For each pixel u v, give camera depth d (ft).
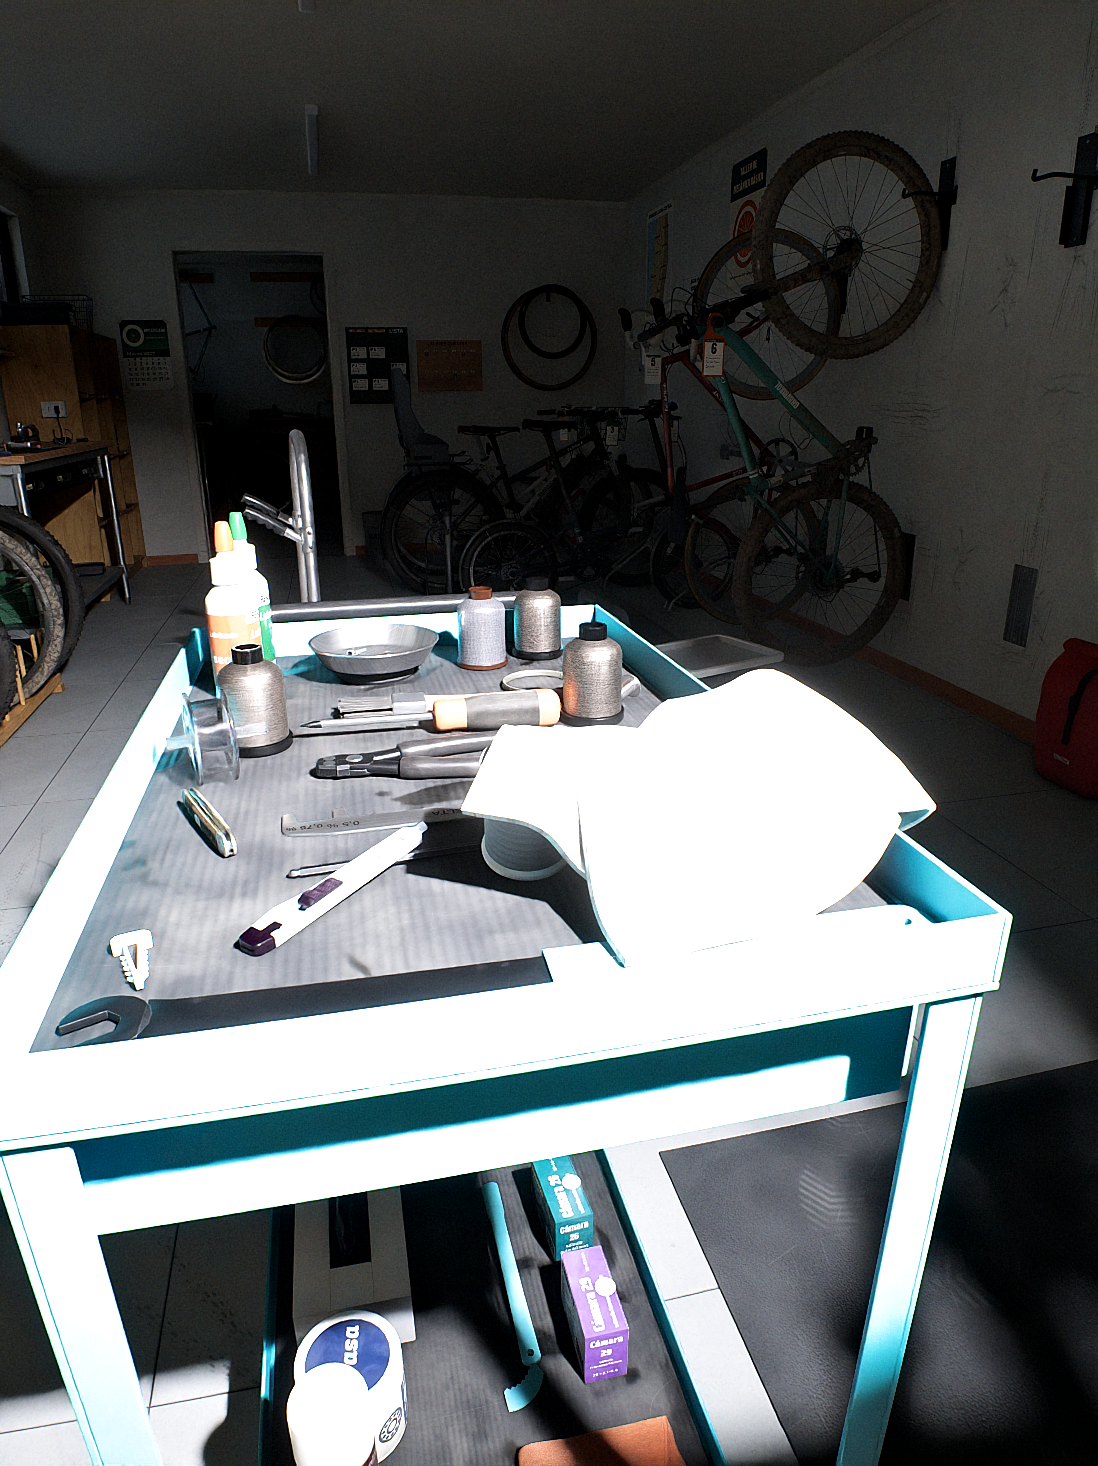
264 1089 1.075
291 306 29.181
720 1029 1.204
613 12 10.192
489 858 1.603
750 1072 1.404
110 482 15.869
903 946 1.230
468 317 20.547
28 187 17.426
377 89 12.714
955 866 7.055
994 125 9.253
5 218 16.754
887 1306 1.525
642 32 10.773
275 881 1.587
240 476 29.484
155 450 19.990
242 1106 1.077
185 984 1.303
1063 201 8.490
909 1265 1.499
